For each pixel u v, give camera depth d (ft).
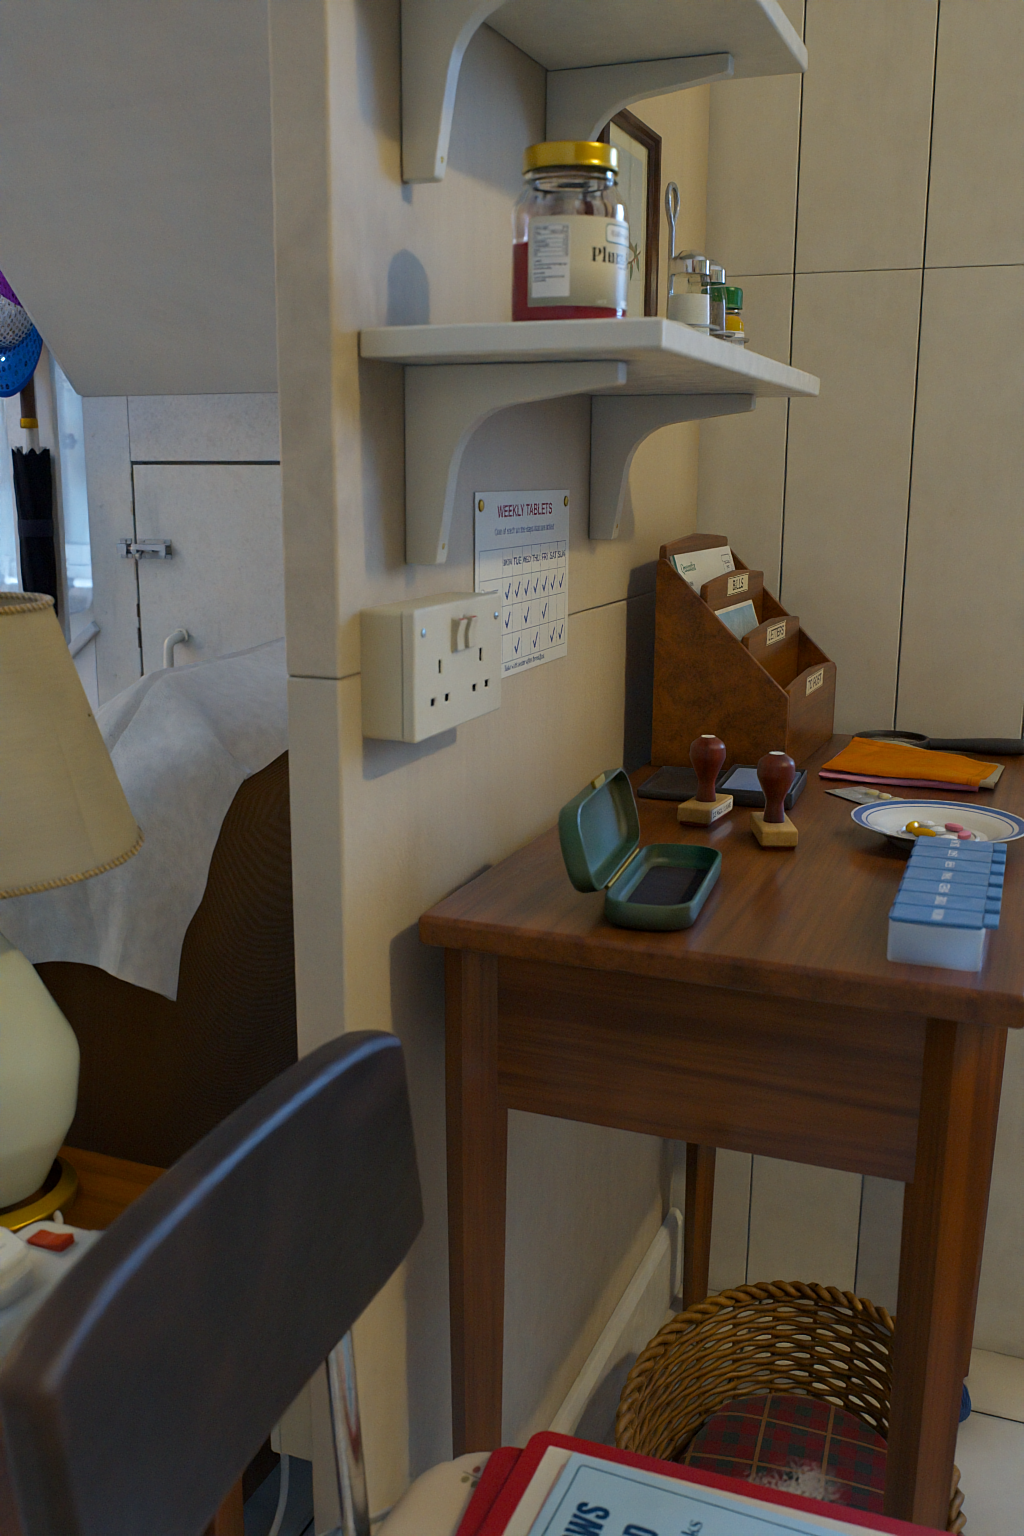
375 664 2.879
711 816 3.853
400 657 2.853
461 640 3.021
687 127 4.804
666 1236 5.804
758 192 5.045
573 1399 4.752
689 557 4.711
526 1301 4.271
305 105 2.592
